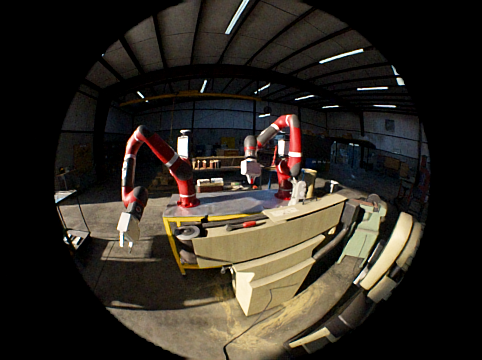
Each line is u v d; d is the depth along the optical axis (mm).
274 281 622
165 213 967
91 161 3477
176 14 1179
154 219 2184
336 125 14548
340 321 177
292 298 899
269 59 4735
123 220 381
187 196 1111
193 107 10206
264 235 592
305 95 10348
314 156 7648
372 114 8888
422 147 3699
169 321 539
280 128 1145
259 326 619
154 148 716
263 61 4994
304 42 2798
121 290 621
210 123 11476
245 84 8593
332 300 726
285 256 647
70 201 1680
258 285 595
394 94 3334
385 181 5720
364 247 996
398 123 5901
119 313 363
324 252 771
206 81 6851
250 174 951
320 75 5569
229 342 448
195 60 4322
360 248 1032
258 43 3364
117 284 661
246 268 572
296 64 4879
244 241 563
